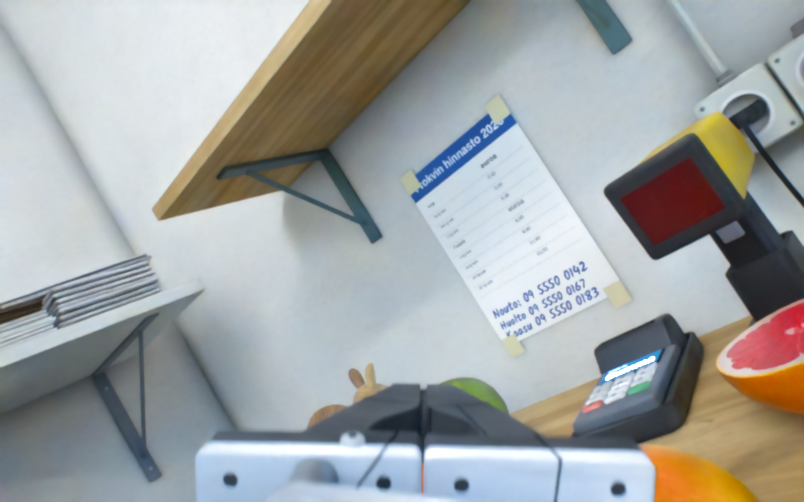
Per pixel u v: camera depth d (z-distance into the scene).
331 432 0.121
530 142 0.732
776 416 0.385
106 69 1.173
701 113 0.570
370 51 0.691
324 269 0.986
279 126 0.736
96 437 1.071
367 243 0.920
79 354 0.922
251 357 1.158
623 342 0.576
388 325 0.940
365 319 0.965
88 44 1.184
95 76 1.199
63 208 1.231
